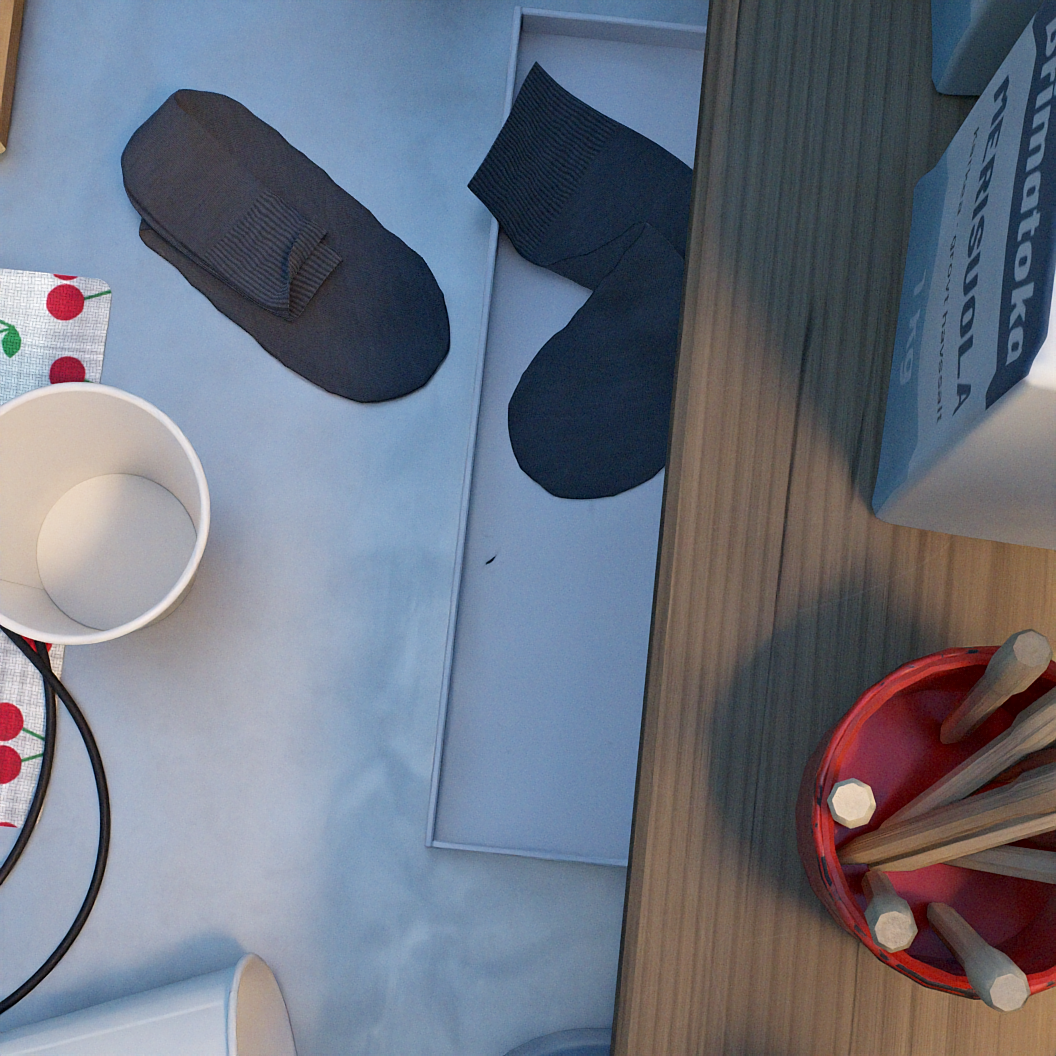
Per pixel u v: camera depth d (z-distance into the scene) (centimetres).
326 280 86.5
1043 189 42.4
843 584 56.3
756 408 56.9
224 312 86.3
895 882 54.8
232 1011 74.8
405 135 87.8
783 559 56.3
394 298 86.3
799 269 57.4
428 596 85.1
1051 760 51.4
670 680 55.8
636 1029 54.5
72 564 84.0
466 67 88.2
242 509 85.4
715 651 55.9
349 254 86.4
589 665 84.4
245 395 86.0
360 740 84.2
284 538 85.3
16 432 76.3
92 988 82.6
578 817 83.6
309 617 84.8
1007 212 44.8
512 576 84.9
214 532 85.2
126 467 83.8
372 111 87.9
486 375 86.0
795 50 58.3
